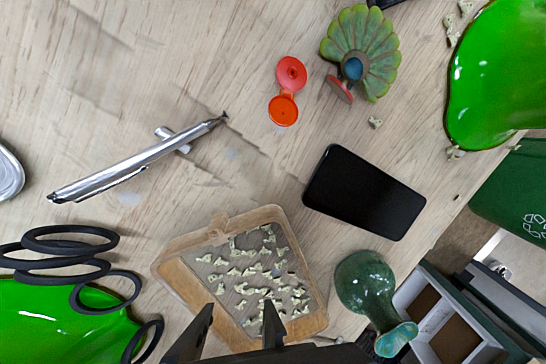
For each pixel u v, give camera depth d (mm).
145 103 160
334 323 338
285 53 174
